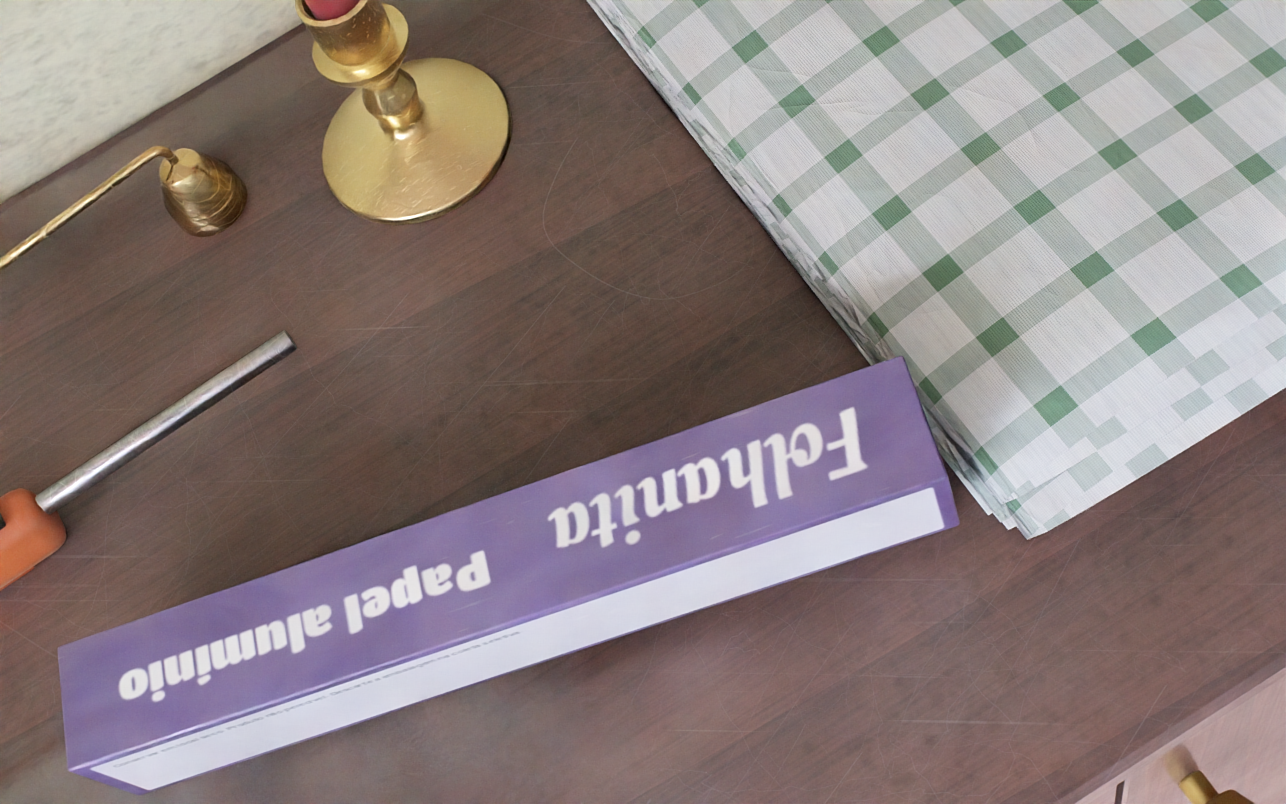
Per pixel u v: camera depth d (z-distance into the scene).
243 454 0.651
